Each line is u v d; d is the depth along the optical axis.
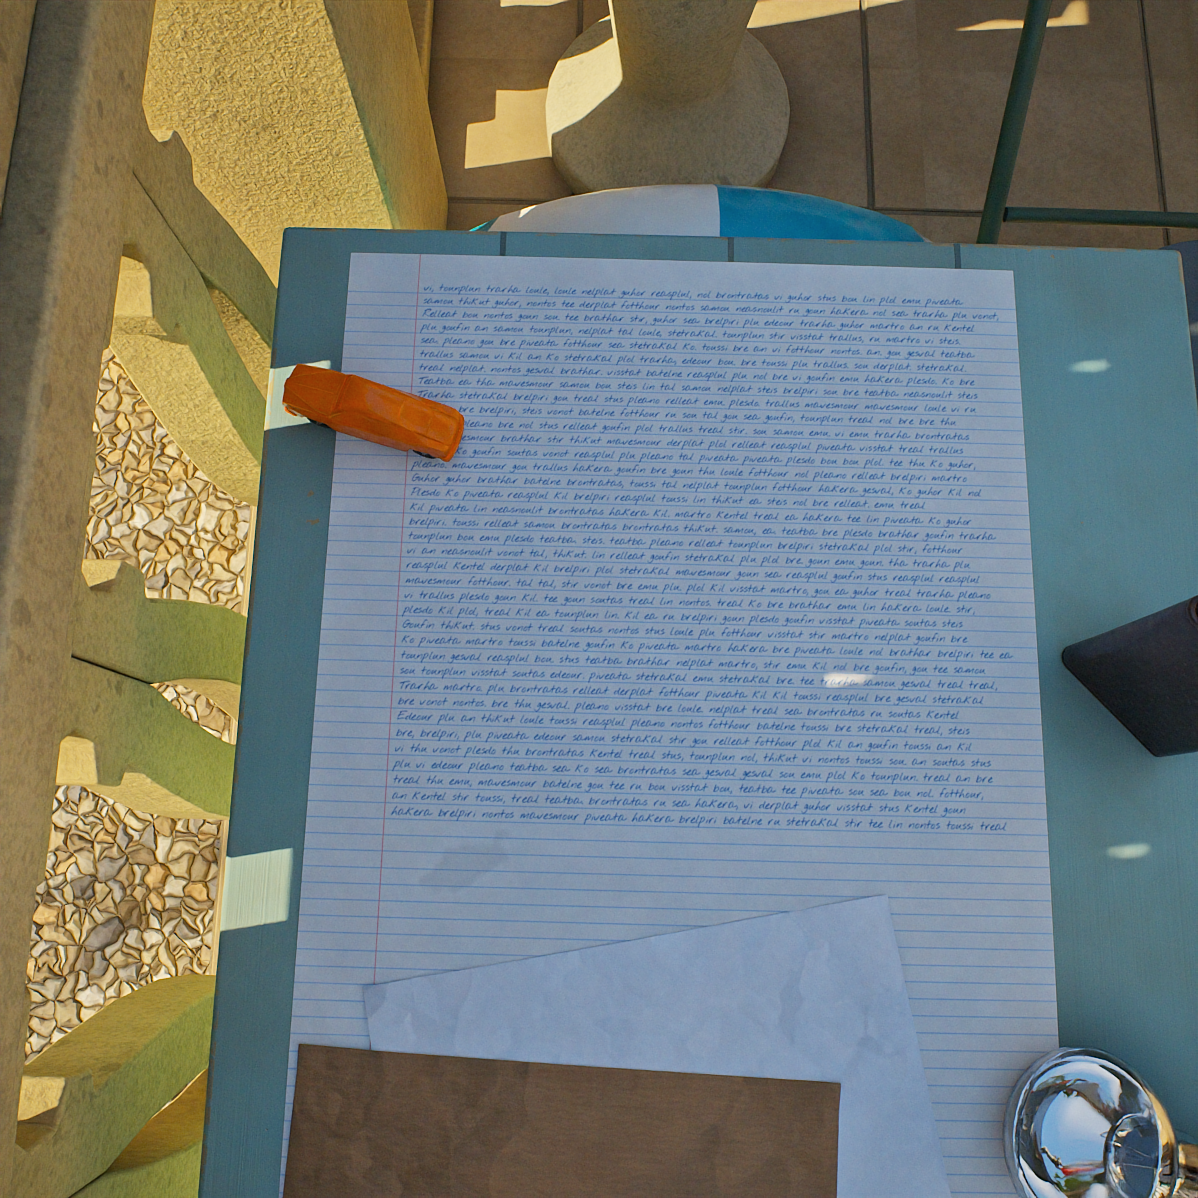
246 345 0.769
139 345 0.618
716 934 0.491
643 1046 0.481
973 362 0.551
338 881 0.497
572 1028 0.483
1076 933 0.493
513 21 1.208
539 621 0.522
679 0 0.911
